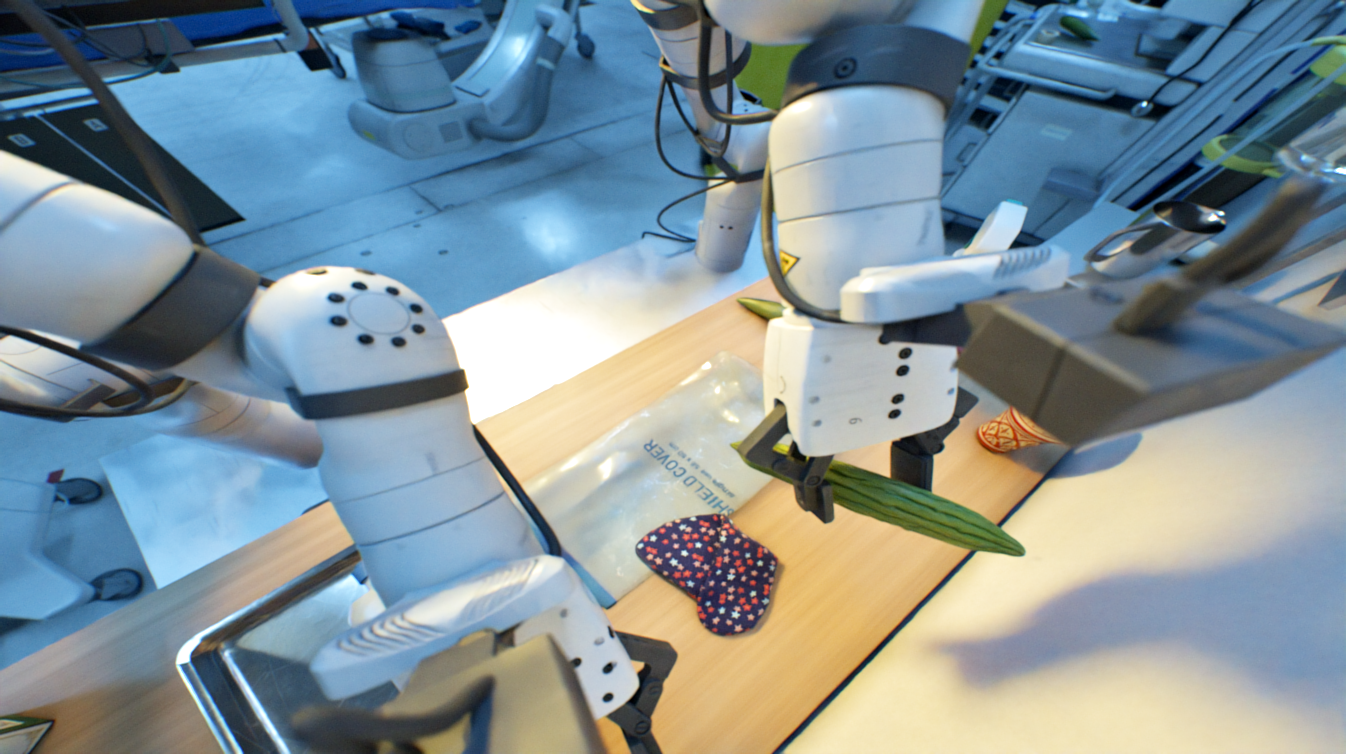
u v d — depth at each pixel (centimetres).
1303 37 114.5
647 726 24.9
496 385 71.6
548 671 13.1
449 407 21.6
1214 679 20.8
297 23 99.2
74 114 120.8
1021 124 158.0
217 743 37.5
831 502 27.7
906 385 24.0
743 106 60.8
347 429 18.6
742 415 57.0
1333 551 22.6
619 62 302.4
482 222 206.1
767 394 26.7
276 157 226.7
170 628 41.8
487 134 205.8
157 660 40.4
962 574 46.9
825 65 17.1
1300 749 16.6
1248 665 20.4
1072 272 68.8
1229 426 38.8
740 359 61.9
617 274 86.6
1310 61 109.8
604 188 224.3
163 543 56.7
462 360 74.0
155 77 265.0
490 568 19.9
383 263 188.9
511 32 205.3
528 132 212.2
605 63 300.6
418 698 12.8
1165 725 20.4
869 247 19.0
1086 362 11.0
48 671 39.7
